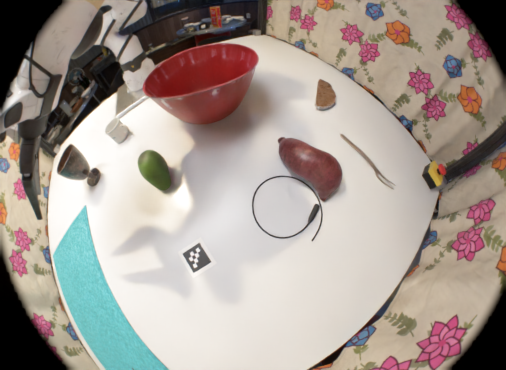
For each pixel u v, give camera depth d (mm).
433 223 269
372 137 389
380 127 411
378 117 431
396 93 391
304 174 278
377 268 251
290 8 469
